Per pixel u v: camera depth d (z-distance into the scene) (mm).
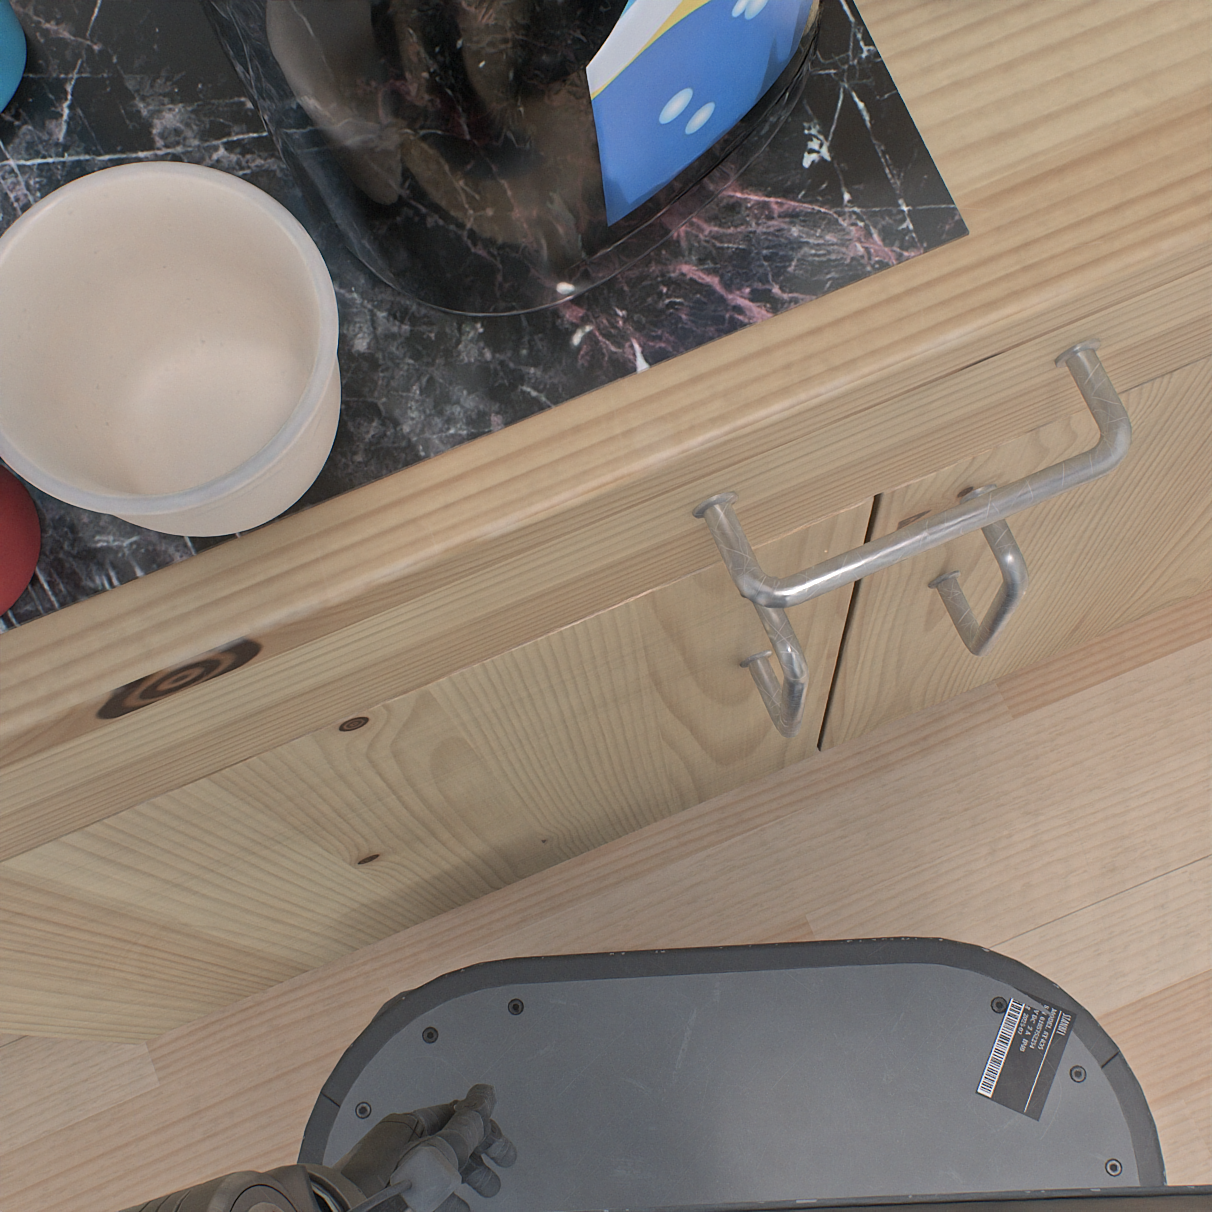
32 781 620
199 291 520
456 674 705
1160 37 551
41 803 647
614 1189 1010
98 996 1011
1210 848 1280
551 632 706
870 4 559
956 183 544
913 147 545
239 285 515
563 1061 1028
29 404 482
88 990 985
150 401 532
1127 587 1116
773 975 1032
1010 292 534
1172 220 537
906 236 538
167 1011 1145
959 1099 1011
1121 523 937
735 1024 1027
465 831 998
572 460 530
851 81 551
